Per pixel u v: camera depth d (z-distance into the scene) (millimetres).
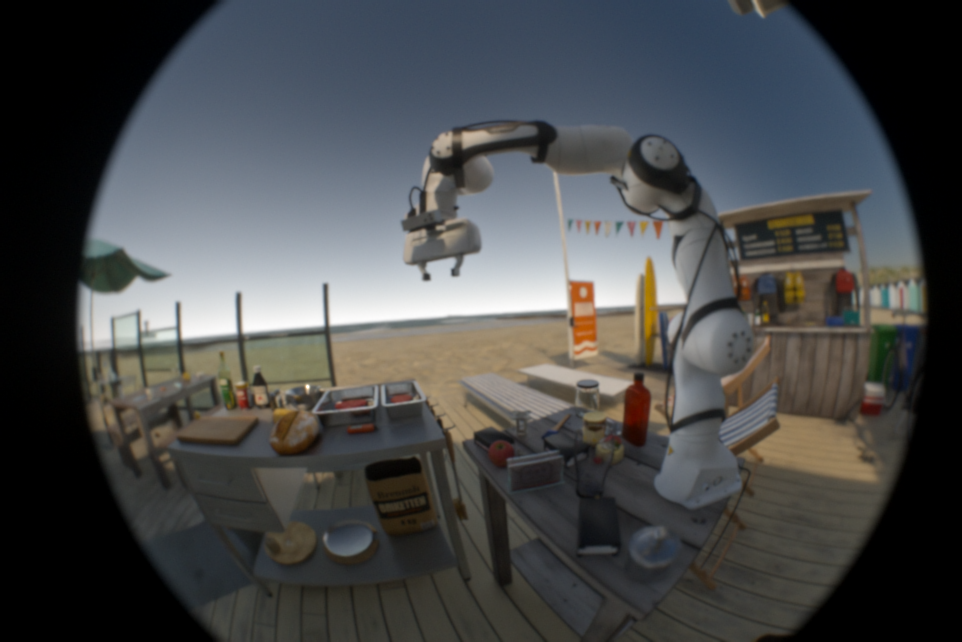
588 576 229
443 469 715
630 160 326
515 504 432
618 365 4827
